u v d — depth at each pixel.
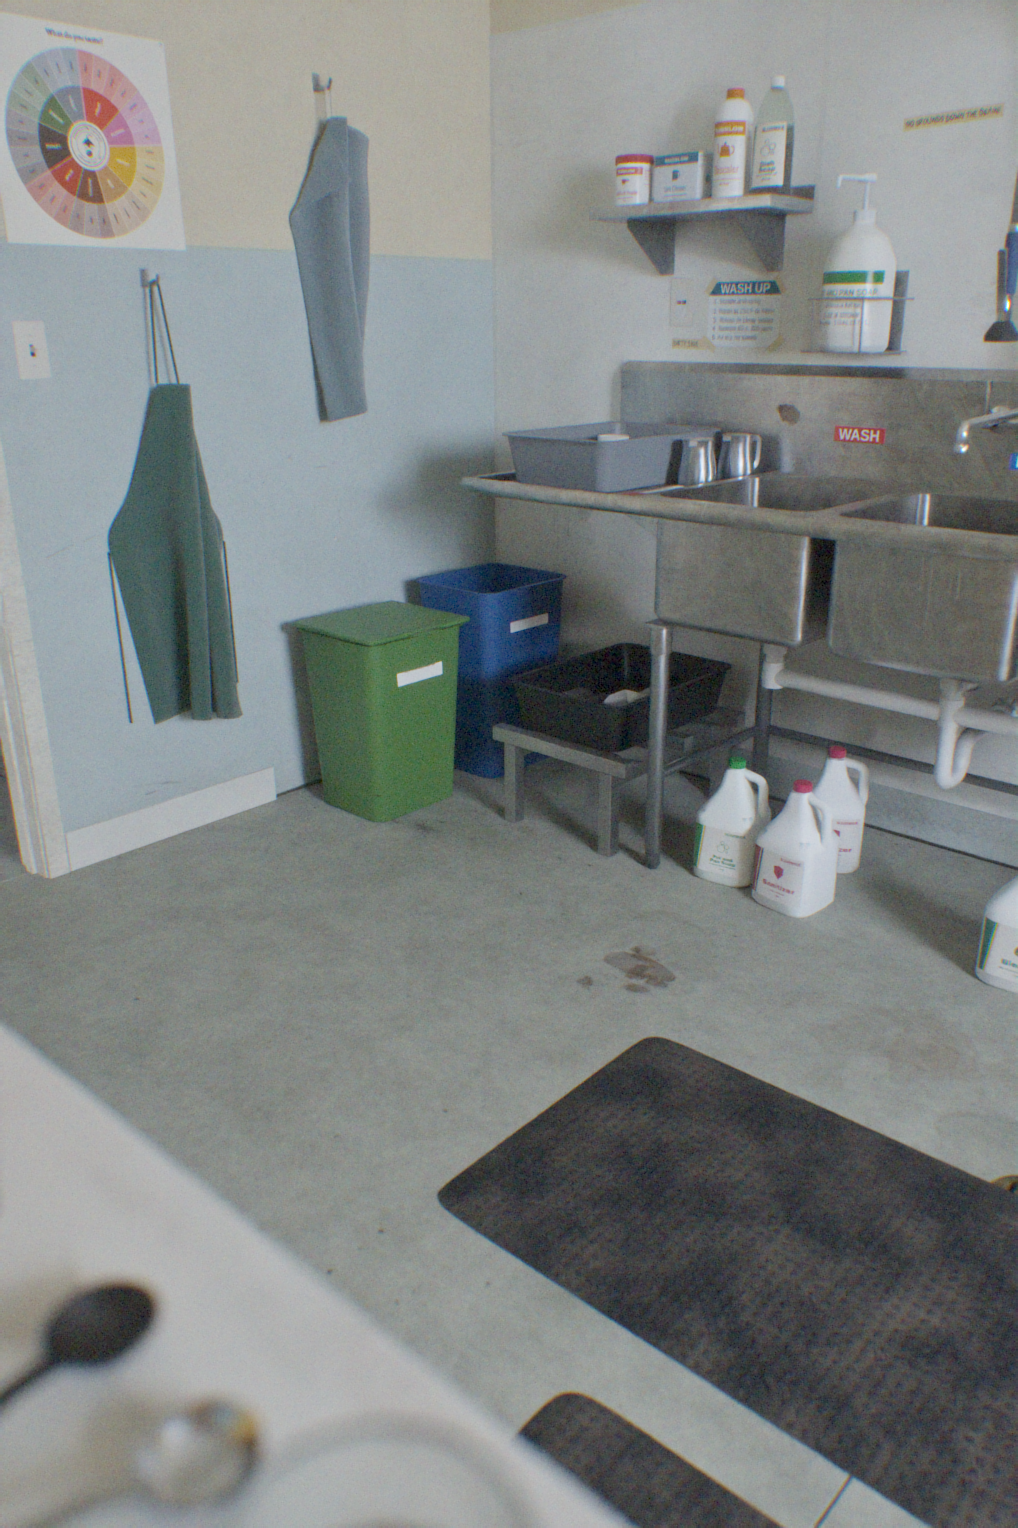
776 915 2.648
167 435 2.738
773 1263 1.658
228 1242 0.487
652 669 2.694
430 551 3.526
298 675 3.264
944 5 2.449
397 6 2.987
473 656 3.309
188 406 2.721
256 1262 0.477
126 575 2.795
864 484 2.715
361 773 3.107
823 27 2.625
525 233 3.325
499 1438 0.401
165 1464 0.389
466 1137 1.932
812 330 2.635
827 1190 1.796
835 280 2.577
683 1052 2.140
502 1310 1.594
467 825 3.125
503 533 3.694
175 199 2.666
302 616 3.226
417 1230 1.735
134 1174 0.526
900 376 2.695
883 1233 1.712
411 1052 2.157
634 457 2.729
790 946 2.517
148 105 2.573
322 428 3.126
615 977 2.400
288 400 3.026
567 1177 1.825
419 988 2.363
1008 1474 1.354
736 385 2.975
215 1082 2.074
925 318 2.647
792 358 2.887
